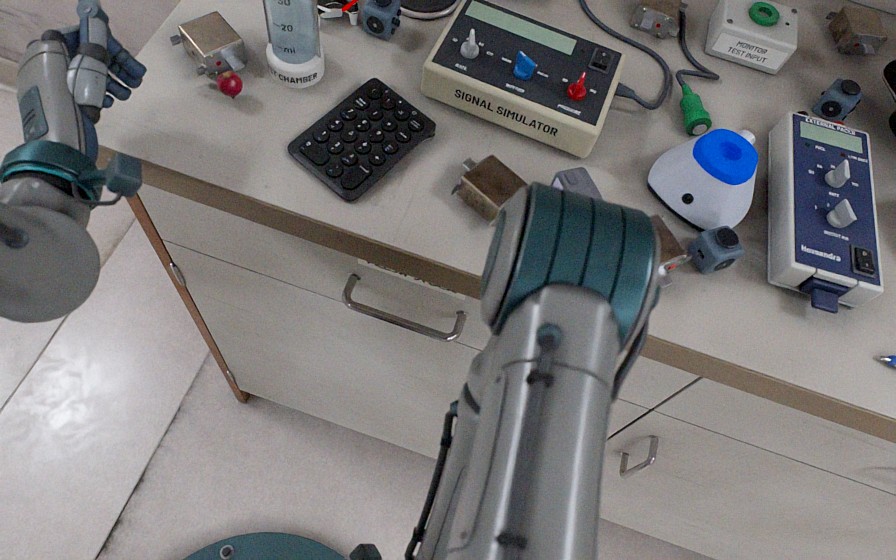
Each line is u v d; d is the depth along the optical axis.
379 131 0.618
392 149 0.611
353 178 0.593
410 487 1.347
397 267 0.602
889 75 0.711
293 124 0.626
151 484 1.283
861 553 0.955
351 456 1.361
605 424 0.306
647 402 0.734
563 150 0.648
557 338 0.304
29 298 0.423
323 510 1.303
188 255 0.785
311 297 0.777
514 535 0.259
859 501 0.789
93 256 0.450
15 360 1.362
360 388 1.033
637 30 0.761
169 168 0.584
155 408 1.354
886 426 0.572
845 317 0.606
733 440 0.750
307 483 1.323
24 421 1.309
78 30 0.505
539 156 0.649
